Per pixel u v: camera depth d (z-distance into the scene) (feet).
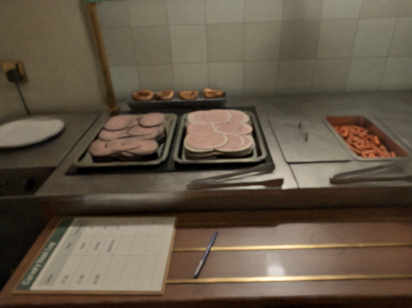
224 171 2.573
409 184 2.327
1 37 3.893
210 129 3.021
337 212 2.430
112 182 2.488
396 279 1.876
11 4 3.694
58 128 3.727
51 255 2.122
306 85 4.200
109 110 3.893
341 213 2.419
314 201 2.457
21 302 1.830
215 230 2.301
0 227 3.523
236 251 2.114
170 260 2.066
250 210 2.506
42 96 4.309
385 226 2.276
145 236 2.250
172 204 2.471
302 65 4.056
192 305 1.829
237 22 3.777
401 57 4.003
